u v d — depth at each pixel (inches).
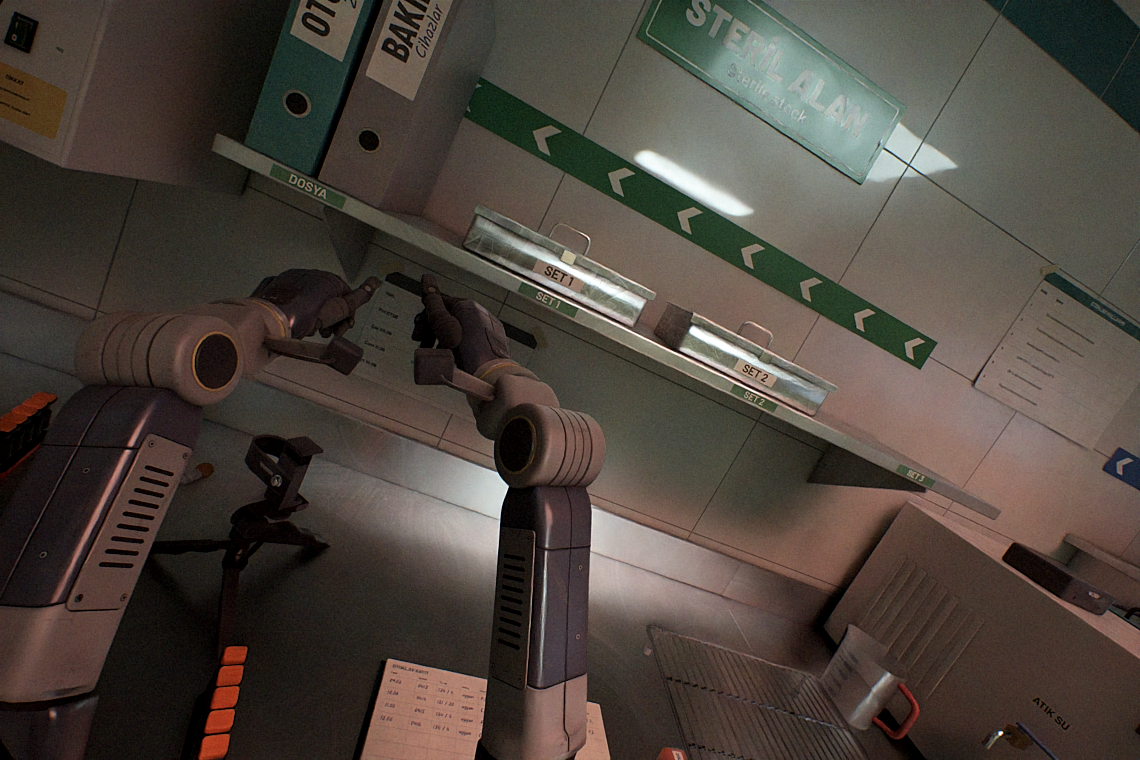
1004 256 40.67
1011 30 35.76
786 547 45.41
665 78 33.11
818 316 39.63
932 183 38.01
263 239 32.07
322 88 20.51
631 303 26.27
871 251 38.77
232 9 23.78
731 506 43.25
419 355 12.76
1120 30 36.98
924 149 37.18
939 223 39.00
